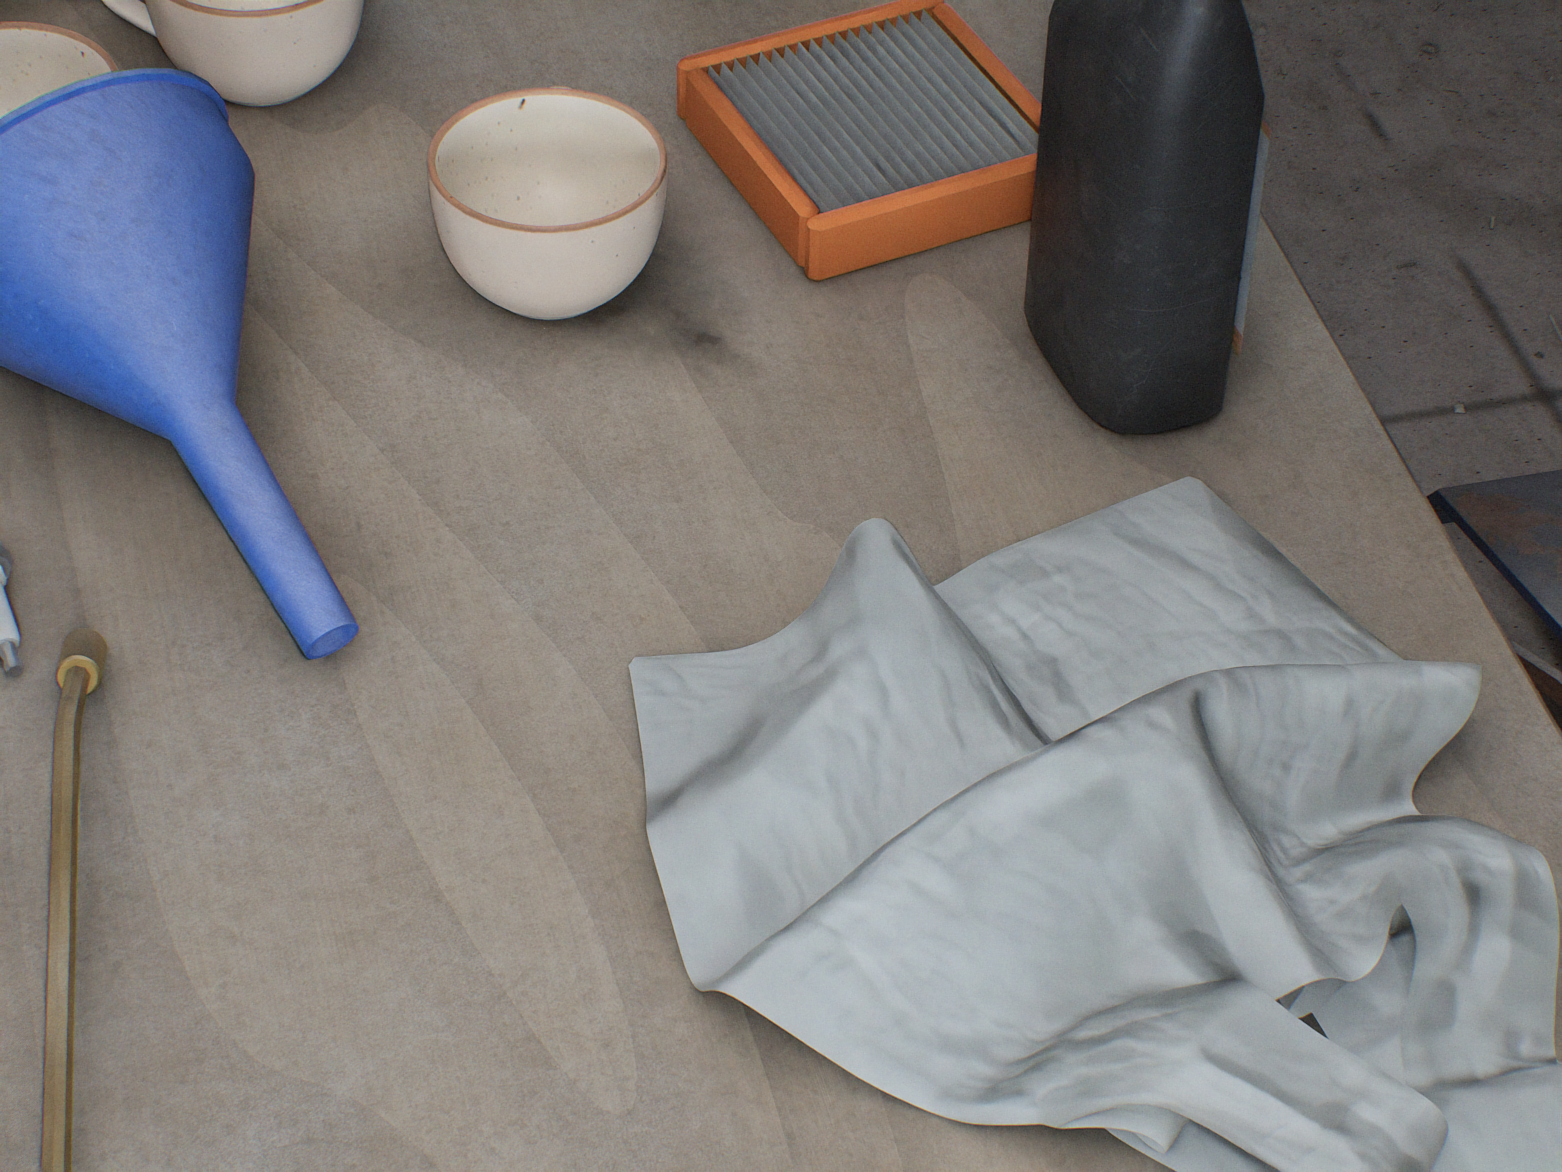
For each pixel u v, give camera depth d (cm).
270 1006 123.3
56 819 124.7
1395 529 142.1
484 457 143.8
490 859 128.4
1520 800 131.7
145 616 136.8
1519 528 205.6
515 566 139.3
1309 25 301.8
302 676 134.7
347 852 128.5
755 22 165.9
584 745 132.5
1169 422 144.9
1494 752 133.4
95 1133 119.2
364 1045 122.2
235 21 154.7
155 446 143.8
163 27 156.9
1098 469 144.2
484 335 149.3
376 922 126.1
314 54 157.2
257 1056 121.7
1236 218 139.2
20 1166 118.2
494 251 145.4
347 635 135.4
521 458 143.8
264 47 155.7
